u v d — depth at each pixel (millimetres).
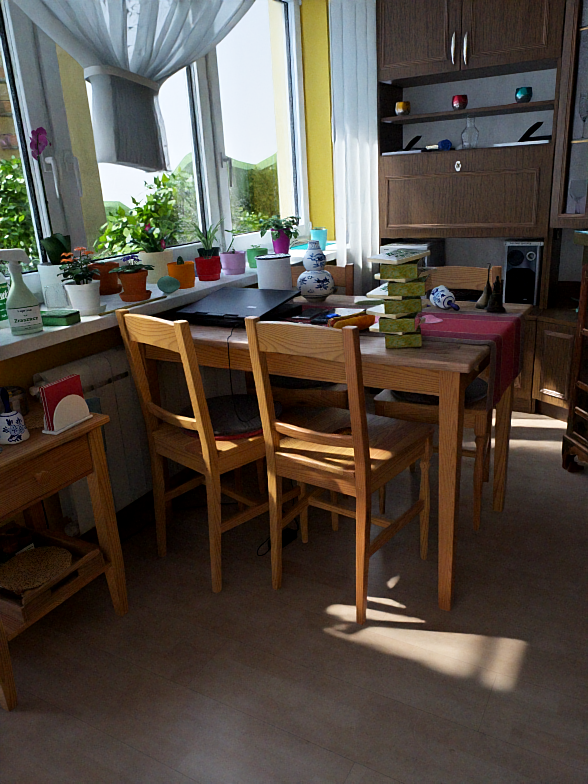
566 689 1465
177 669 1596
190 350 1629
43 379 1873
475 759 1304
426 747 1338
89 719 1460
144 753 1364
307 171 3594
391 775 1280
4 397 1464
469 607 1758
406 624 1707
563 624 1672
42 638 1736
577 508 2230
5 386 1716
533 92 3085
